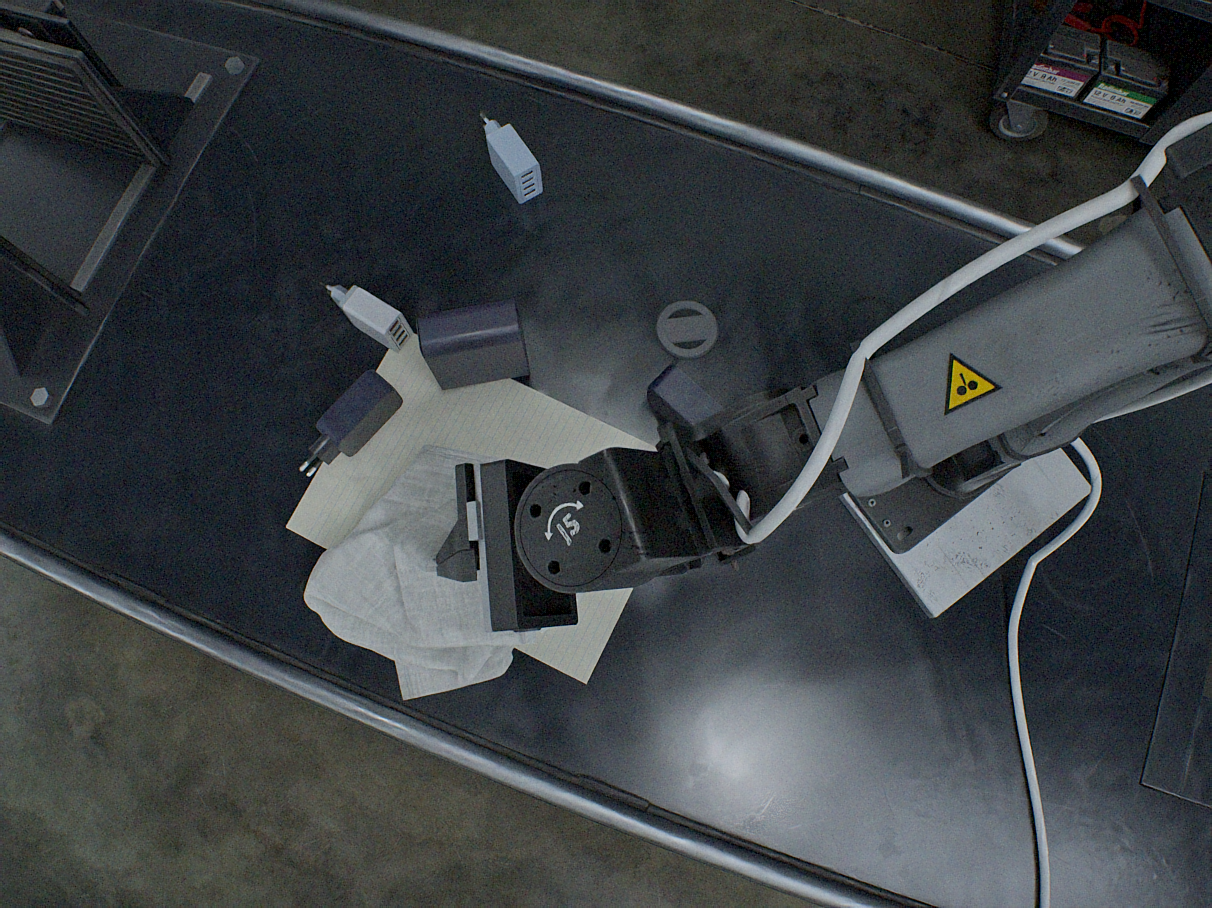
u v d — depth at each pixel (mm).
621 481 357
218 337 732
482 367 674
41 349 724
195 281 746
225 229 760
